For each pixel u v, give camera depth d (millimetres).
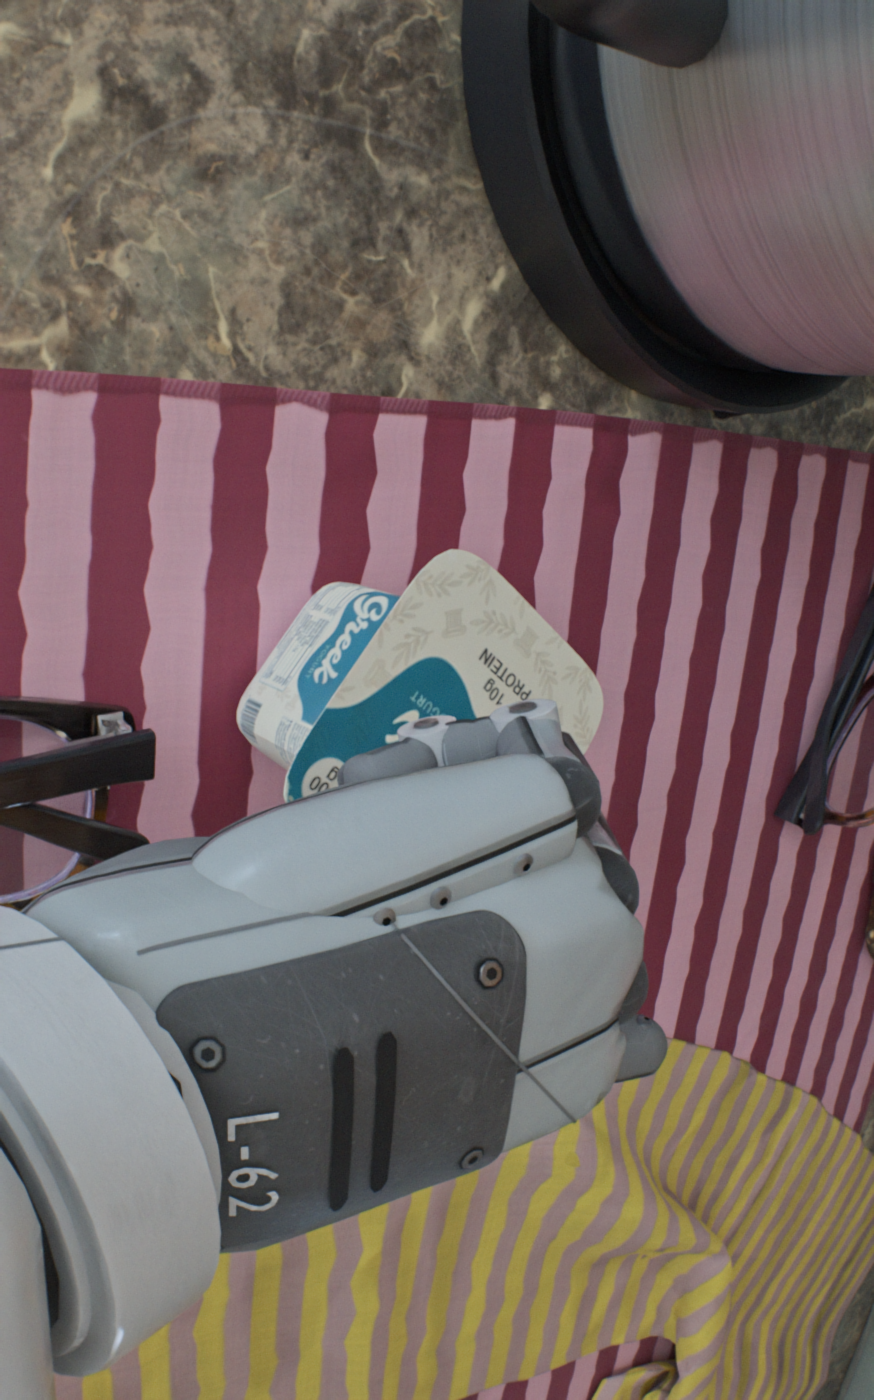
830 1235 542
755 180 216
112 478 226
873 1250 591
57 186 204
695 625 344
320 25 225
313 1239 314
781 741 388
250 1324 310
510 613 229
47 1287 83
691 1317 425
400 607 213
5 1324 68
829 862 431
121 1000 97
